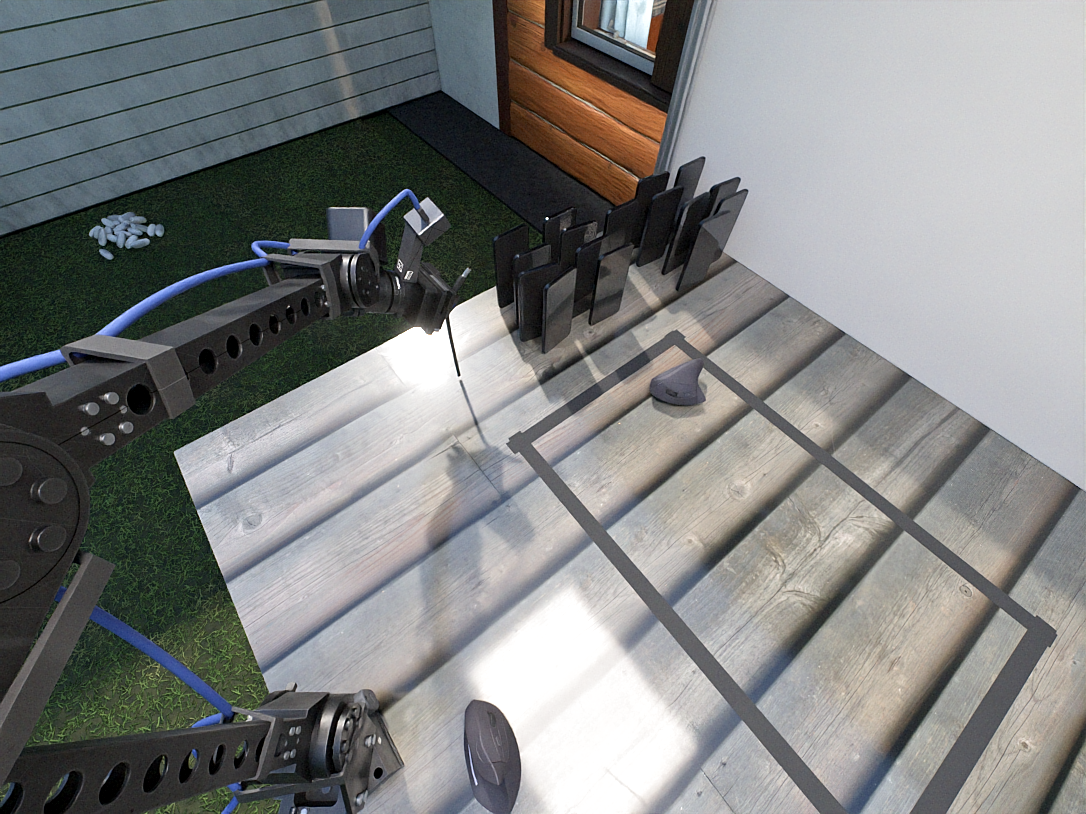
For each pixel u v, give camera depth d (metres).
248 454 0.754
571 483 0.732
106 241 2.182
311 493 0.718
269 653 0.598
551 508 0.709
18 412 0.172
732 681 0.586
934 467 0.754
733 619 0.626
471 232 2.275
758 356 0.879
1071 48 0.522
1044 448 0.748
